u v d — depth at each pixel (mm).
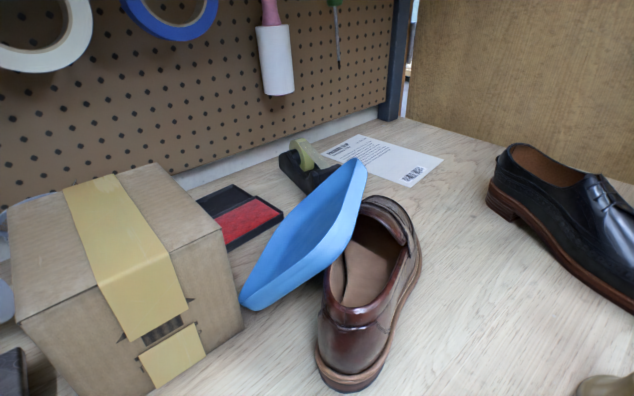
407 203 544
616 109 590
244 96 570
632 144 590
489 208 526
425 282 402
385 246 426
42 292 224
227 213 510
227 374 314
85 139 440
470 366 314
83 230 278
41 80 388
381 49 750
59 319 220
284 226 481
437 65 824
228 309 323
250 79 565
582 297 377
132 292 246
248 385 305
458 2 732
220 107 549
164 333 284
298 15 577
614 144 610
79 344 236
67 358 235
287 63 523
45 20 370
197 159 558
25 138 399
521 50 671
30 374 319
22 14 356
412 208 532
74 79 408
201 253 275
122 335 257
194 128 534
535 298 378
